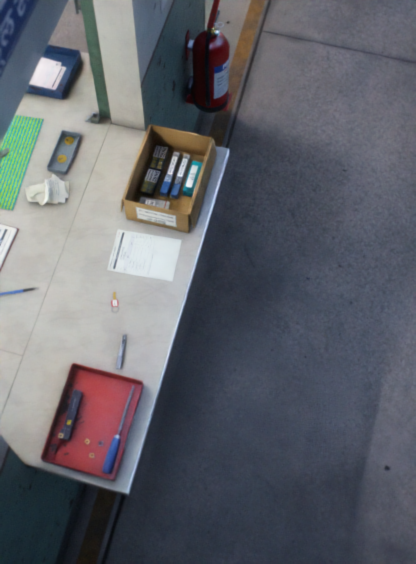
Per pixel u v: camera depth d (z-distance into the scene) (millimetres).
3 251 2689
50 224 2752
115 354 2531
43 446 2391
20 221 2758
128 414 2436
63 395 2449
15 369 2507
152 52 2784
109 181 2832
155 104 3012
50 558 2907
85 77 3052
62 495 2892
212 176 2839
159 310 2602
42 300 2619
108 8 2439
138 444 2395
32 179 2838
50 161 2859
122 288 2639
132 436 2407
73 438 2400
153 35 2743
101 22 2502
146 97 2848
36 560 2704
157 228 2743
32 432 2411
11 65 1631
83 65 3080
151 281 2650
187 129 3785
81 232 2737
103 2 2422
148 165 2858
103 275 2661
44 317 2591
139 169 2774
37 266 2677
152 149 2889
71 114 2970
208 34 3203
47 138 2920
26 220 2760
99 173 2848
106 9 2445
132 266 2675
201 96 3480
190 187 2779
